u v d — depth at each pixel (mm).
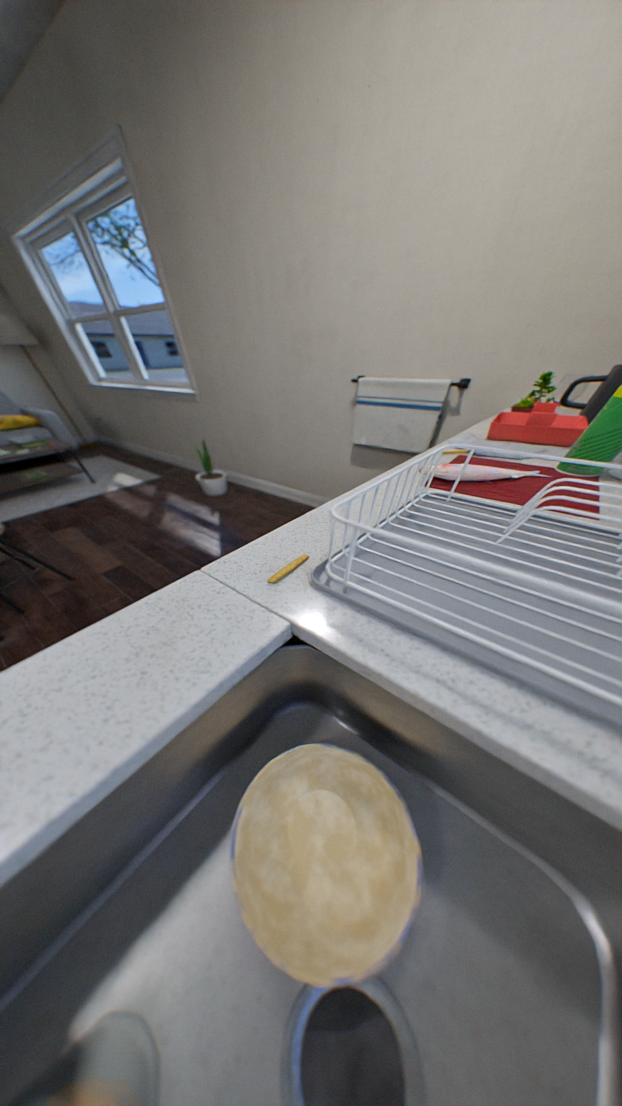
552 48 638
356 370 1342
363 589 249
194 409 2261
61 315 2571
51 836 151
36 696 197
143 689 199
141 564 1598
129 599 1370
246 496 2327
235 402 1945
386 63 770
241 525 1937
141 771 191
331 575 266
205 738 241
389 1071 178
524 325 938
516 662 209
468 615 247
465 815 276
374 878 233
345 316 1222
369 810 270
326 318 1270
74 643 233
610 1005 194
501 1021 191
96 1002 200
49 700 194
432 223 909
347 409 1499
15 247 2216
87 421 3770
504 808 232
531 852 252
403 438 1352
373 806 270
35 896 173
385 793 262
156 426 2791
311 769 295
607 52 609
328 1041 186
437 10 684
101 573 1538
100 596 1391
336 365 1381
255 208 1156
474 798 258
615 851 174
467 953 213
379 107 823
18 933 179
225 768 309
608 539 338
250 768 310
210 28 911
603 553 316
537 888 238
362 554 323
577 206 745
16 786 156
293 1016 193
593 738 169
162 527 1936
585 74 636
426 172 850
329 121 894
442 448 348
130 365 2476
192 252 1429
